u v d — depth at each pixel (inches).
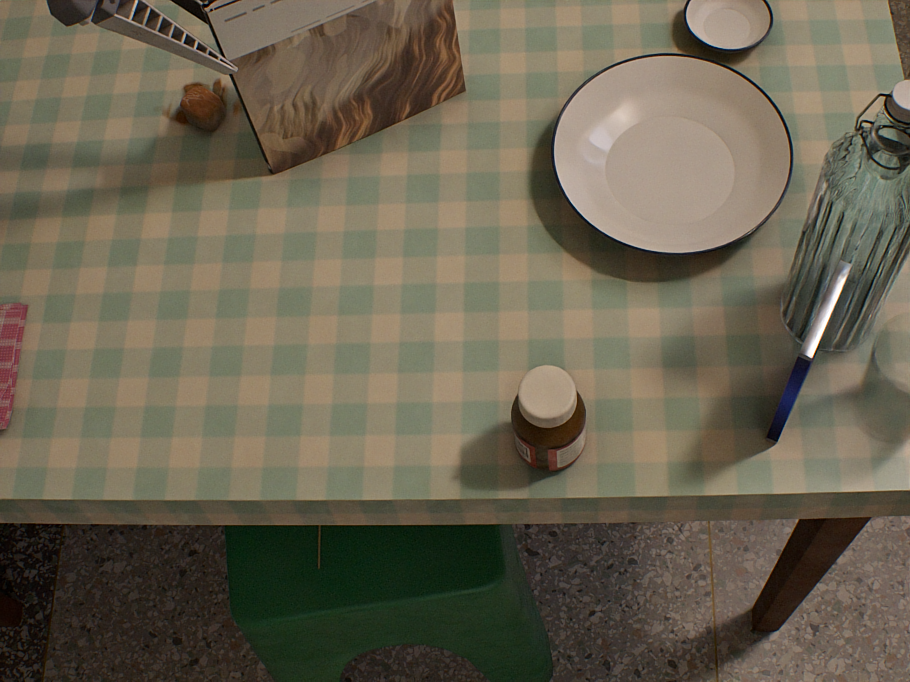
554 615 65.41
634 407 38.66
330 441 39.12
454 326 40.49
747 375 38.76
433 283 41.26
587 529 67.31
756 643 63.68
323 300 41.37
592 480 37.75
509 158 43.15
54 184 44.59
